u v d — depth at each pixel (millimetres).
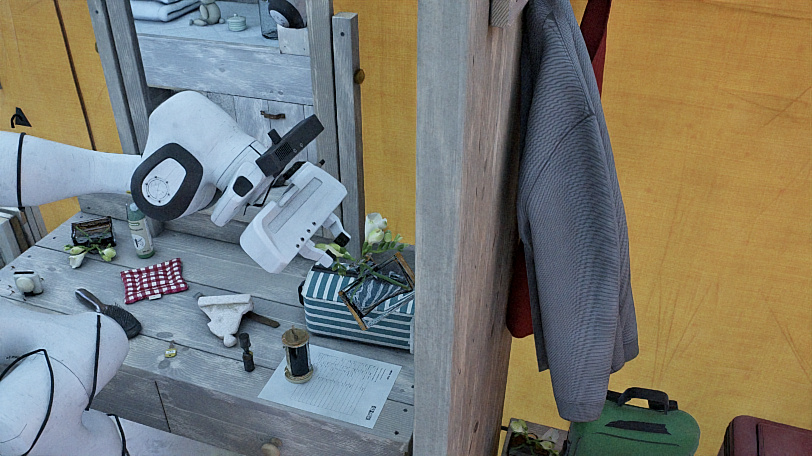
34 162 922
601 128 1004
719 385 1630
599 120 999
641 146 1386
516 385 1854
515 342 1777
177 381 1331
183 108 904
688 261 1481
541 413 1875
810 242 1372
